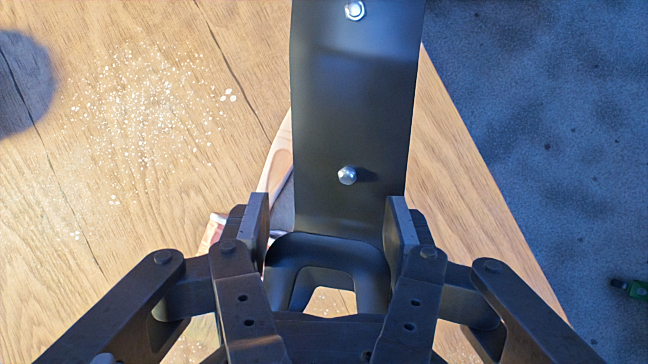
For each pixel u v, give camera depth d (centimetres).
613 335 136.6
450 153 54.2
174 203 56.1
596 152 138.4
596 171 138.2
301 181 20.5
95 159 56.9
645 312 136.2
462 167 54.0
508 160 139.9
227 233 16.2
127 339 11.7
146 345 12.6
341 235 21.1
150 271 13.4
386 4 16.7
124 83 56.9
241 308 11.4
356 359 10.9
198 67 56.4
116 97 56.9
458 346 53.5
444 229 54.0
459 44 141.8
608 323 136.8
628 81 138.4
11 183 57.4
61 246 56.8
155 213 56.2
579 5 139.9
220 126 56.0
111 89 57.0
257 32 56.0
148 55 56.8
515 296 12.9
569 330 11.8
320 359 10.8
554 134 139.3
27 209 57.2
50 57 57.6
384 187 19.7
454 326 53.6
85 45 57.4
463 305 14.2
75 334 11.2
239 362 9.6
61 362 10.4
